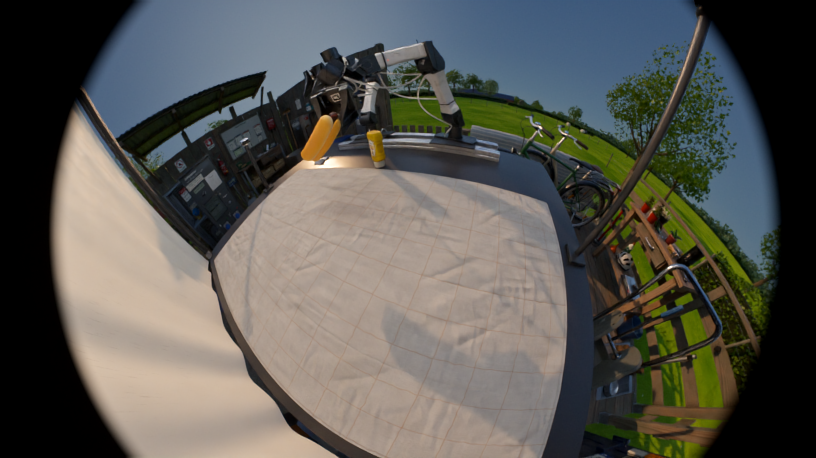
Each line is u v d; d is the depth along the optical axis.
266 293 0.265
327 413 0.120
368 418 0.125
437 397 0.151
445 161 0.597
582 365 0.120
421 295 0.271
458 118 0.552
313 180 0.601
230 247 0.375
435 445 0.091
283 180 0.686
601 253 1.101
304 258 0.333
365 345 0.213
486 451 0.070
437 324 0.235
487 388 0.150
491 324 0.223
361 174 0.570
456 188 0.468
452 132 0.623
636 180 0.089
